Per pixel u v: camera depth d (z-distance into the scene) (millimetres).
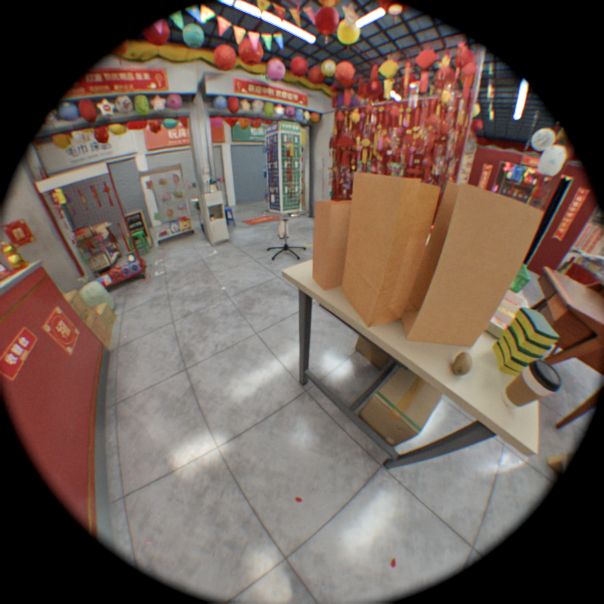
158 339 1311
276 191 1976
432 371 313
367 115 2177
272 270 2200
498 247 224
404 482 592
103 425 682
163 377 1043
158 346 1253
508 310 446
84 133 1304
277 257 2492
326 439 809
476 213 211
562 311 541
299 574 333
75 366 681
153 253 2941
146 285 2004
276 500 570
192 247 2992
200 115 1890
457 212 222
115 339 1262
